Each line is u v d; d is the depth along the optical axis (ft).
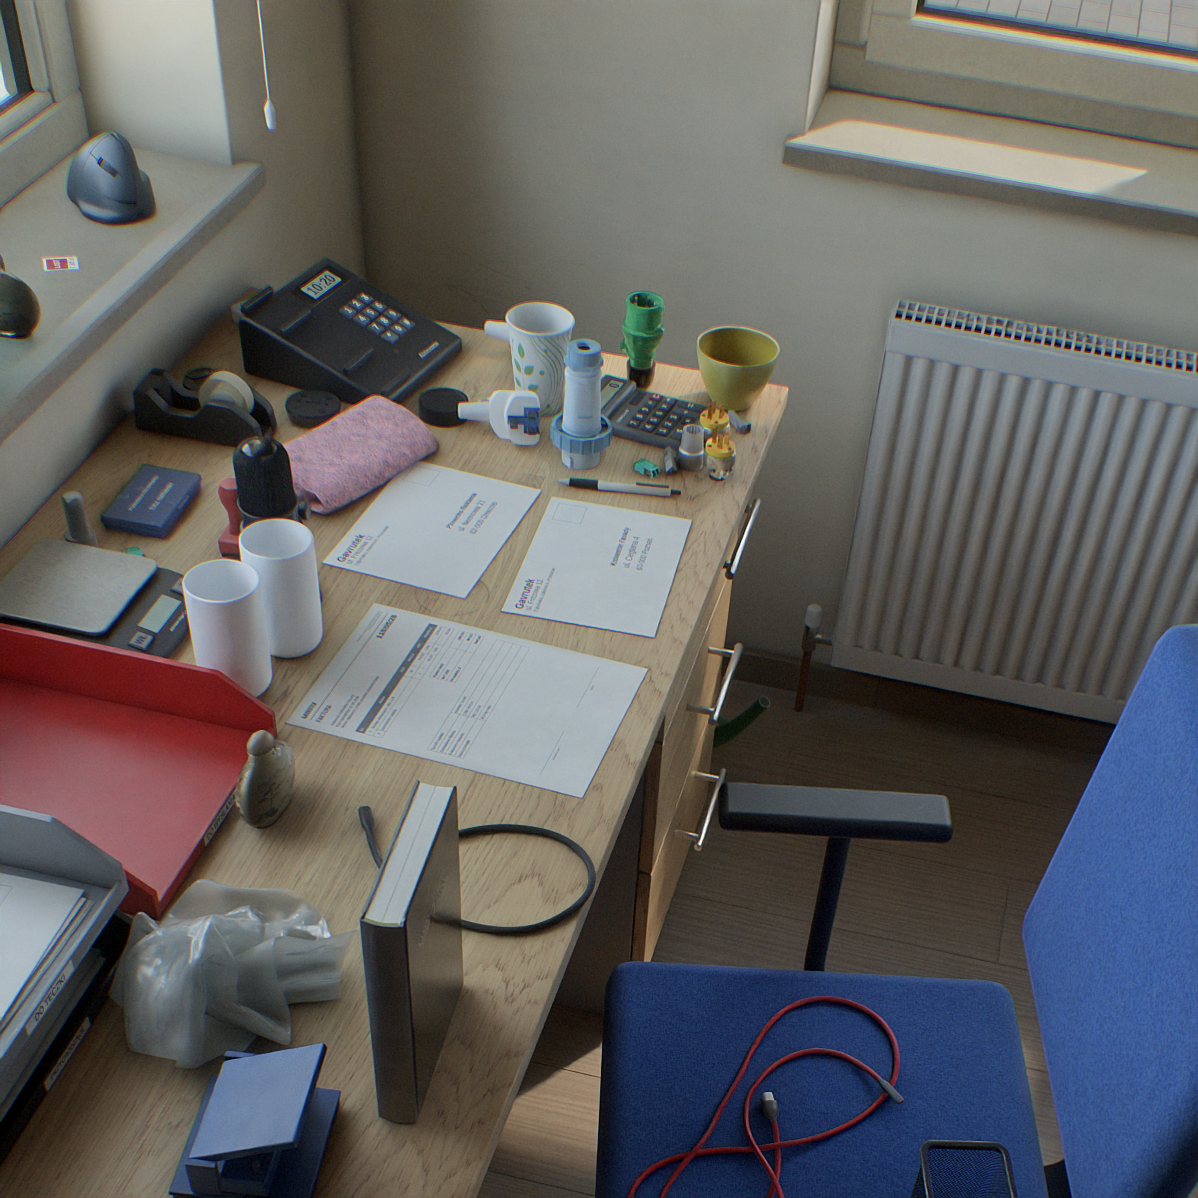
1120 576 8.124
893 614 8.562
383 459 6.004
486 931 4.542
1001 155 7.317
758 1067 5.480
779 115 7.249
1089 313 7.554
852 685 9.282
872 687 9.261
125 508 5.714
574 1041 7.533
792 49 7.046
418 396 6.482
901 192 7.364
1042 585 8.252
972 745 9.207
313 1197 3.927
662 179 7.565
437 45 7.371
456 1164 4.023
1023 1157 5.314
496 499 6.018
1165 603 8.155
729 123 7.322
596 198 7.698
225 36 6.328
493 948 4.517
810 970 6.006
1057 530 8.016
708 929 8.082
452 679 5.294
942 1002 5.743
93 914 4.181
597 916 7.189
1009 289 7.560
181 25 6.277
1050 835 8.747
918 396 7.682
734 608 9.157
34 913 4.148
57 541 5.451
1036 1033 7.785
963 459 7.873
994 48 7.358
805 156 7.248
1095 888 4.876
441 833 3.810
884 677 9.241
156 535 5.690
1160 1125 4.245
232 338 6.679
